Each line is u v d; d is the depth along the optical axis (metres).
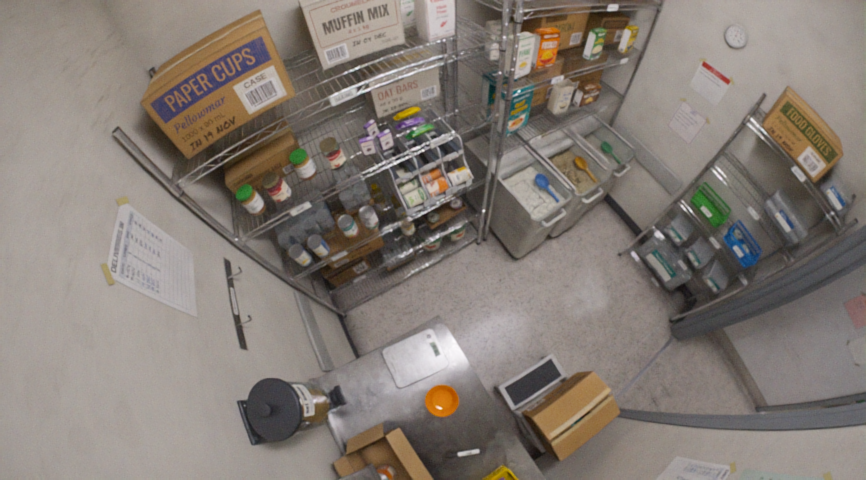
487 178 1.529
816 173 0.544
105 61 0.385
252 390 0.501
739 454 0.366
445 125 1.419
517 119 1.385
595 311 1.890
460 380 0.968
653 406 1.457
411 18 0.920
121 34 0.453
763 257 1.082
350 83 1.175
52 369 0.132
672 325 1.742
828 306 0.639
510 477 0.756
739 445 0.393
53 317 0.167
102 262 0.310
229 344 0.624
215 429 0.396
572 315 1.895
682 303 1.818
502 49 0.883
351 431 0.876
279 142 0.975
